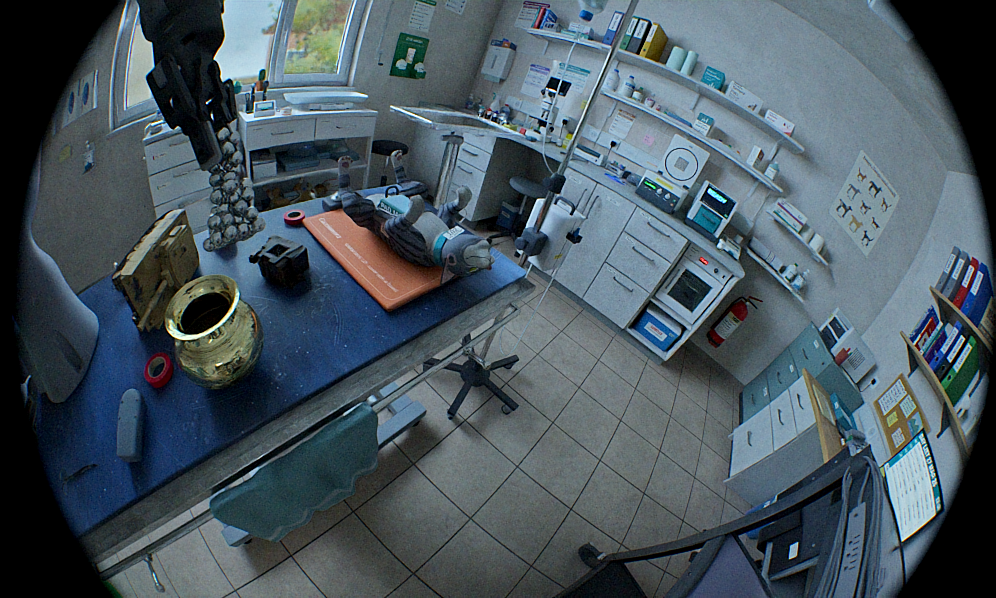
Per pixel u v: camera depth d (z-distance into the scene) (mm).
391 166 2421
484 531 859
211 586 284
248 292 426
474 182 2175
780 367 1538
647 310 1797
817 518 406
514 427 1238
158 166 600
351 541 681
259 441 305
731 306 1779
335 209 687
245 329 288
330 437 351
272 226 582
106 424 118
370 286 529
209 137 125
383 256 608
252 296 424
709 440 1479
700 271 1498
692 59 1203
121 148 457
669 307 1721
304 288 486
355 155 1718
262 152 1268
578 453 1220
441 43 1836
